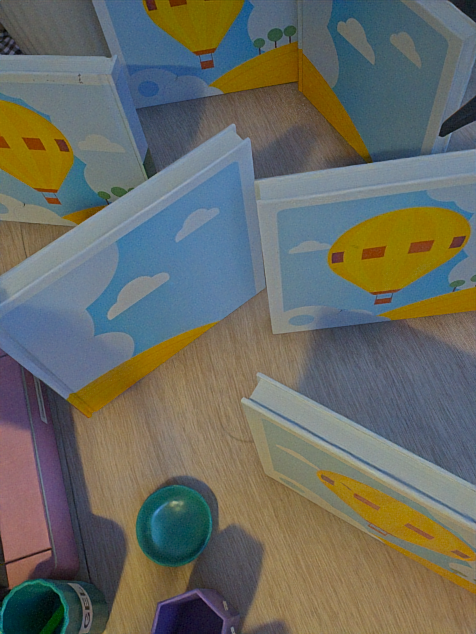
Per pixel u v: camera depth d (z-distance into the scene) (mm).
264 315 582
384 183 374
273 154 666
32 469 474
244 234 489
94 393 526
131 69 663
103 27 612
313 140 669
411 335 558
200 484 519
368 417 529
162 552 493
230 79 692
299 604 471
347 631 459
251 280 561
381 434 522
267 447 400
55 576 453
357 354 555
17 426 490
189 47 646
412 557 465
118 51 640
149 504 503
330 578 477
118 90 455
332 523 495
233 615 430
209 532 483
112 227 385
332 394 541
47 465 500
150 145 690
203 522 500
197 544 492
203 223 439
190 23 620
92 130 499
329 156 657
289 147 668
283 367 557
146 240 409
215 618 469
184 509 508
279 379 552
